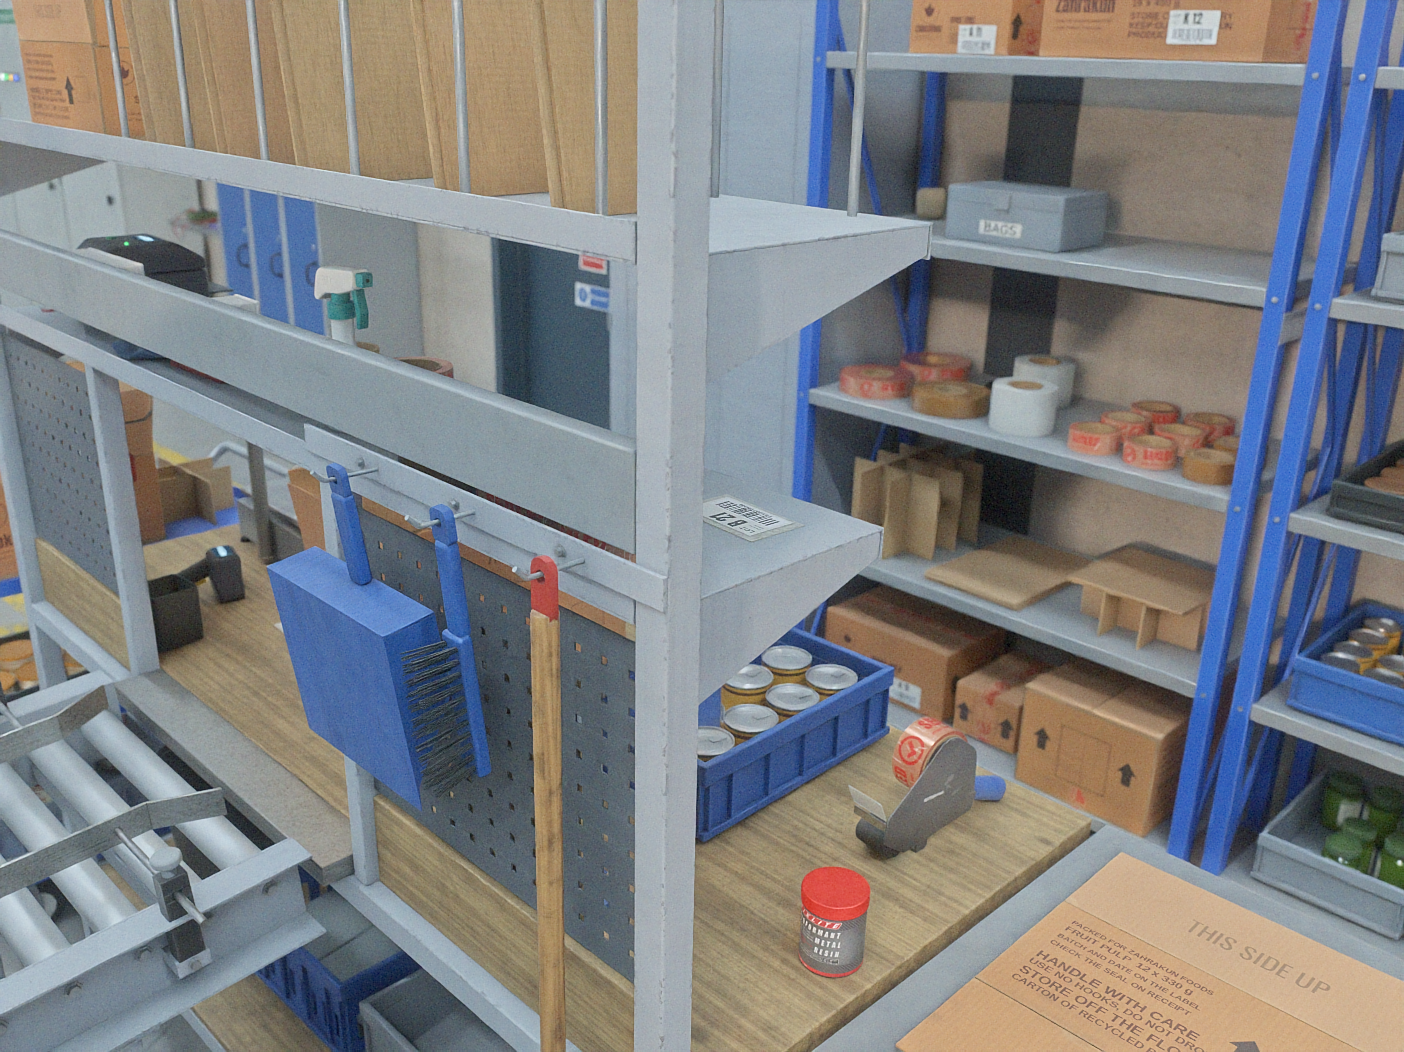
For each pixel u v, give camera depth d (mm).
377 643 1245
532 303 5148
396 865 1572
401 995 2069
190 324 1573
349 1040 2097
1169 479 2683
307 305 5293
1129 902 1527
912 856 1635
